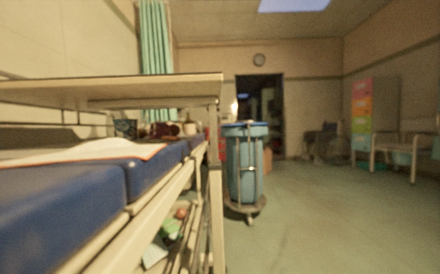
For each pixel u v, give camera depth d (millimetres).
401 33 2195
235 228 1135
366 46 2709
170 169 359
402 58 2191
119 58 1248
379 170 2373
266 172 2384
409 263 802
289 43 3197
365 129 2312
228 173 1236
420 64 2001
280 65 3224
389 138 2275
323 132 2743
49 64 720
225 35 3009
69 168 165
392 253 867
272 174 2379
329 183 1929
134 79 340
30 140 635
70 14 835
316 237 1013
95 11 1013
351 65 3022
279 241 990
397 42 2248
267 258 866
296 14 2514
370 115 2256
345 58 3155
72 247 115
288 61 3220
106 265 129
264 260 854
